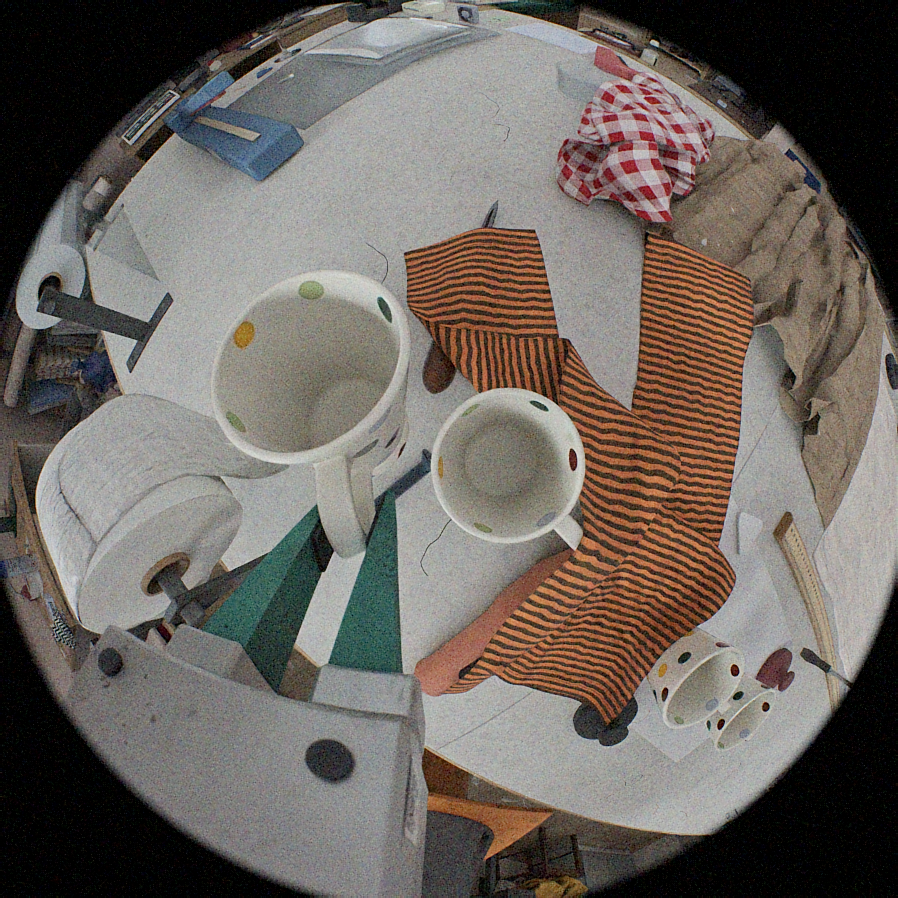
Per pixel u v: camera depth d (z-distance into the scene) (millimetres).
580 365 253
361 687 55
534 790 285
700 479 269
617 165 216
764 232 230
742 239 257
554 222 280
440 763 494
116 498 106
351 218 297
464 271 266
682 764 265
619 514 211
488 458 266
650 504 210
